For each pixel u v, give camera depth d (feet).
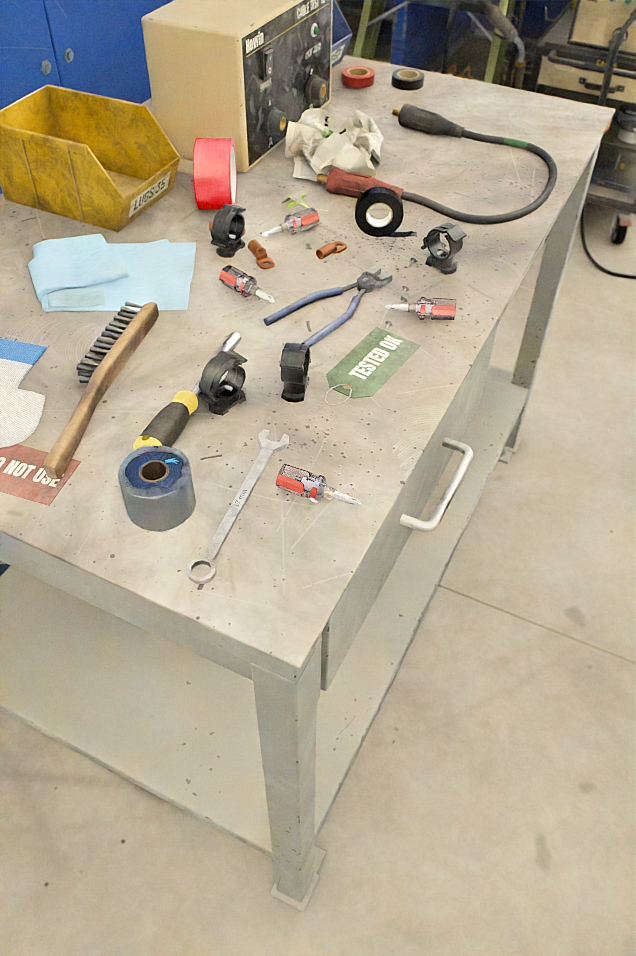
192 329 3.229
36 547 2.485
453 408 3.159
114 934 4.285
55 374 3.037
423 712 5.186
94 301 3.334
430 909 4.385
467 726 5.121
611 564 5.999
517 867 4.536
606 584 5.875
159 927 4.312
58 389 2.979
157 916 4.350
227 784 4.139
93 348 3.004
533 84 8.257
